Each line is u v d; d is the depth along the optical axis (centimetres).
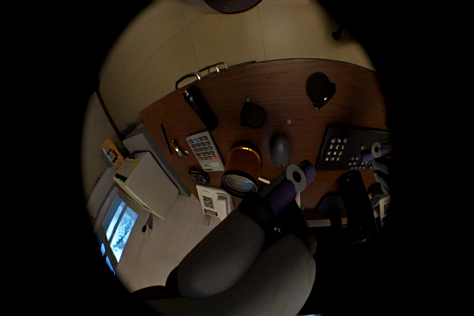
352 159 22.9
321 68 15.4
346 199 25.2
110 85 108.1
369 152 9.6
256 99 23.4
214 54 76.1
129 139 59.2
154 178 61.8
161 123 35.0
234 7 47.7
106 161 108.4
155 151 59.5
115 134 181.0
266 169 36.9
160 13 51.1
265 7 46.4
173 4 47.1
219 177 47.0
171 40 70.0
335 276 21.4
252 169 26.3
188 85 24.5
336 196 34.9
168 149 42.4
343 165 25.5
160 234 71.9
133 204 114.4
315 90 18.2
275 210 5.6
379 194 22.0
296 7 40.1
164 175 69.8
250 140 31.0
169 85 100.9
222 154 37.4
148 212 89.0
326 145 23.8
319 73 15.8
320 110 20.5
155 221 80.9
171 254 60.4
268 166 35.7
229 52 73.4
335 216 39.0
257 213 5.2
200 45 72.4
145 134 52.4
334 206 39.5
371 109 14.5
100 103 129.3
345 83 14.8
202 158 38.4
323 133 23.5
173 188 77.2
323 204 40.2
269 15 49.7
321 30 44.1
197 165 45.5
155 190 61.9
